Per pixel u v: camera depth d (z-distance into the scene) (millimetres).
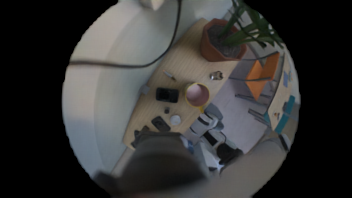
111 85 124
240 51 185
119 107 211
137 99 351
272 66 339
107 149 216
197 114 385
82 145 62
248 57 995
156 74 326
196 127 642
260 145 81
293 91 448
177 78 334
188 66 320
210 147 502
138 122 392
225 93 1195
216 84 344
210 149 495
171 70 323
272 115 530
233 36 109
